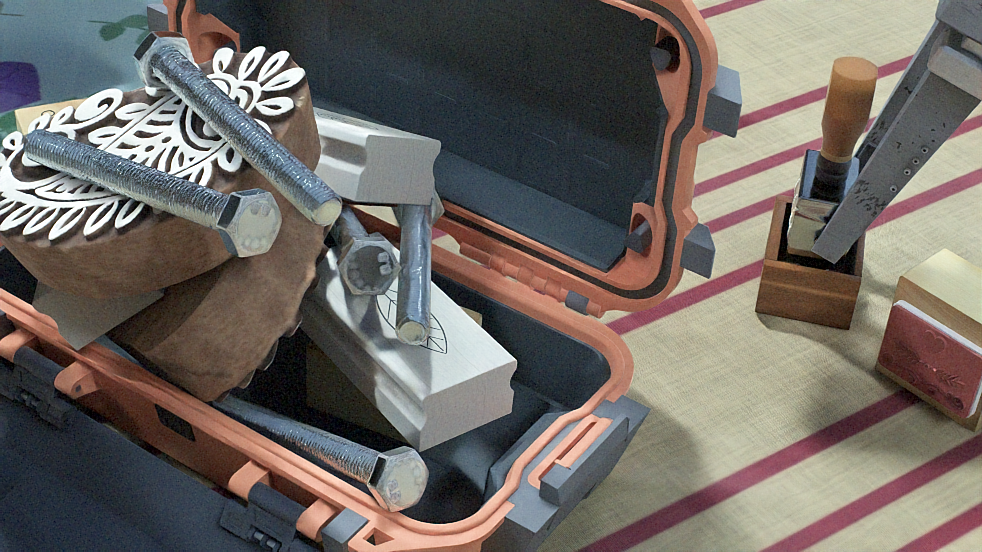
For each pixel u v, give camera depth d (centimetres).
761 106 83.3
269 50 69.4
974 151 81.1
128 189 51.5
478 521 52.9
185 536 56.2
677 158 56.1
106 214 52.2
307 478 54.2
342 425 61.8
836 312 68.7
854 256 70.1
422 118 66.0
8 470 59.0
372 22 65.0
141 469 57.7
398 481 52.4
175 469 57.3
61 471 58.6
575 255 61.4
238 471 55.1
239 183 52.3
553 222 62.9
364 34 65.6
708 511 60.2
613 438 56.0
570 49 59.8
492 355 55.7
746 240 74.0
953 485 62.1
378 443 61.1
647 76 58.3
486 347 56.0
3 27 85.4
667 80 55.2
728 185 77.4
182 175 52.6
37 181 54.8
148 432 59.8
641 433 63.4
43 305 57.0
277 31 68.5
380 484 52.0
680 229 57.3
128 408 59.4
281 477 55.2
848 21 91.1
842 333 69.0
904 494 61.5
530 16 60.1
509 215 63.1
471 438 61.6
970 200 77.6
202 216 49.2
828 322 69.1
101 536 56.8
